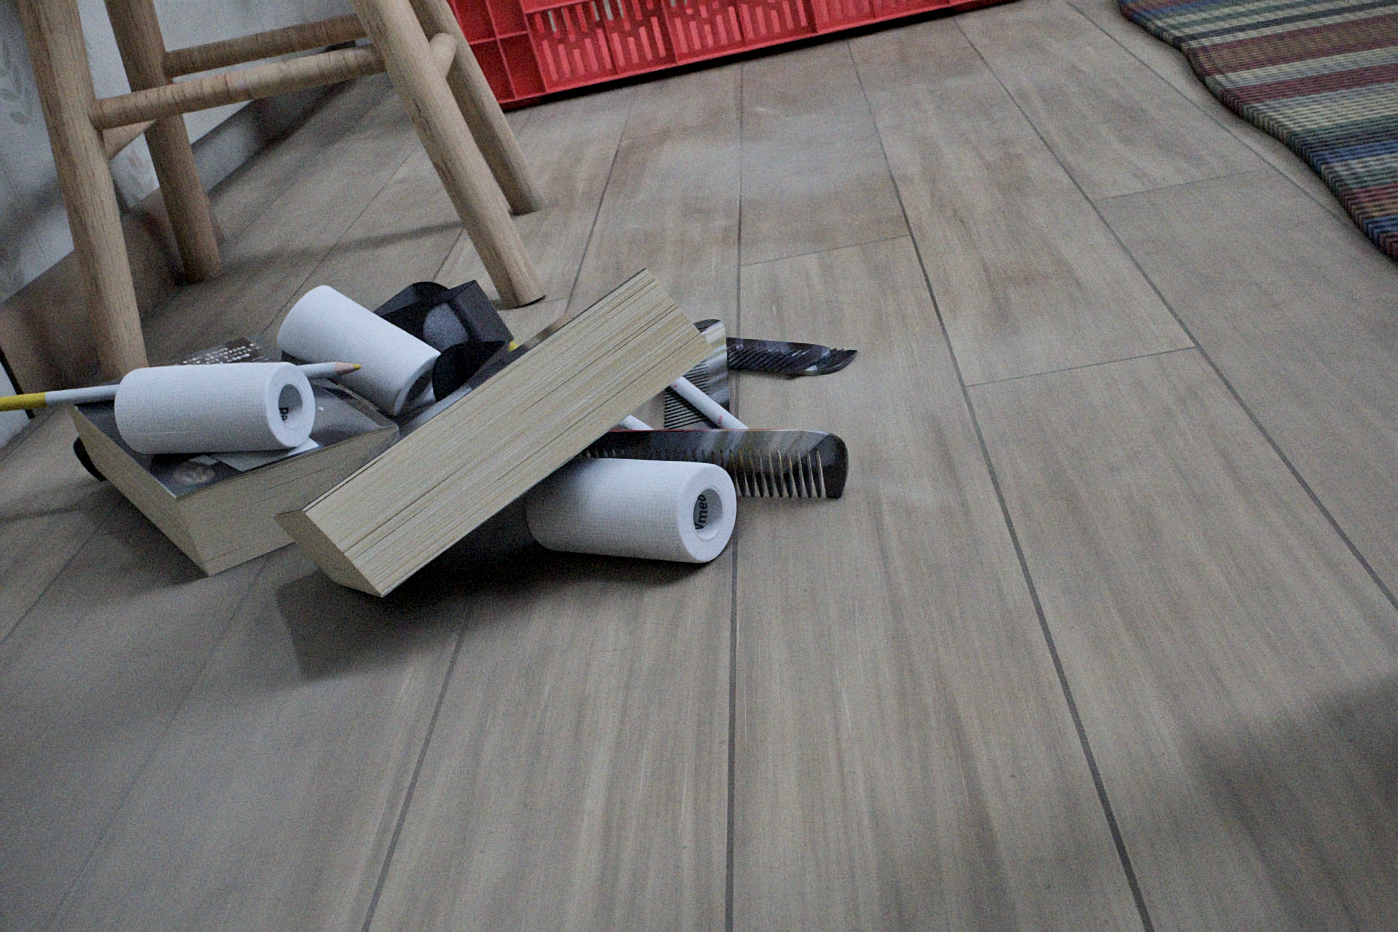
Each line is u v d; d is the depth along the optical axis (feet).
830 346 2.873
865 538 2.168
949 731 1.722
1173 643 1.792
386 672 2.092
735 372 2.848
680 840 1.642
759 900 1.533
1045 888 1.470
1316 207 3.032
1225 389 2.375
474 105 4.052
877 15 5.635
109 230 3.394
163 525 2.597
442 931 1.586
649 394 2.193
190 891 1.734
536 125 5.335
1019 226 3.293
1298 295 2.652
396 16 3.282
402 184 4.892
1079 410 2.410
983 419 2.449
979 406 2.497
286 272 4.167
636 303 2.193
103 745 2.065
